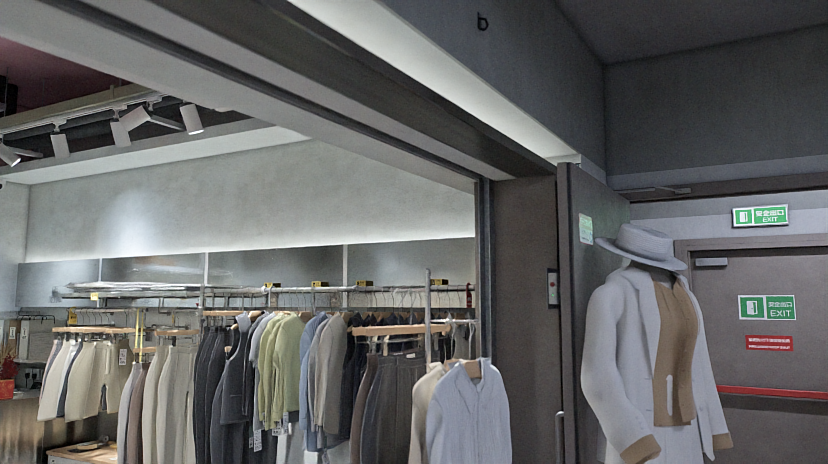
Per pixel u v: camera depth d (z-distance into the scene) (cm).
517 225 268.3
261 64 141.8
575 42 302.4
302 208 411.0
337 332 327.7
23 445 443.3
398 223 372.7
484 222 275.7
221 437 351.4
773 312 471.2
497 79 211.8
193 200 463.8
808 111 299.2
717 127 318.0
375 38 170.0
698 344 244.2
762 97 309.4
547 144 282.6
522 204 268.1
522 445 257.6
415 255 356.6
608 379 214.8
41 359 500.2
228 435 358.6
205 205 456.9
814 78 299.5
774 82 307.5
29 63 481.9
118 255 500.6
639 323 222.8
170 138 430.2
